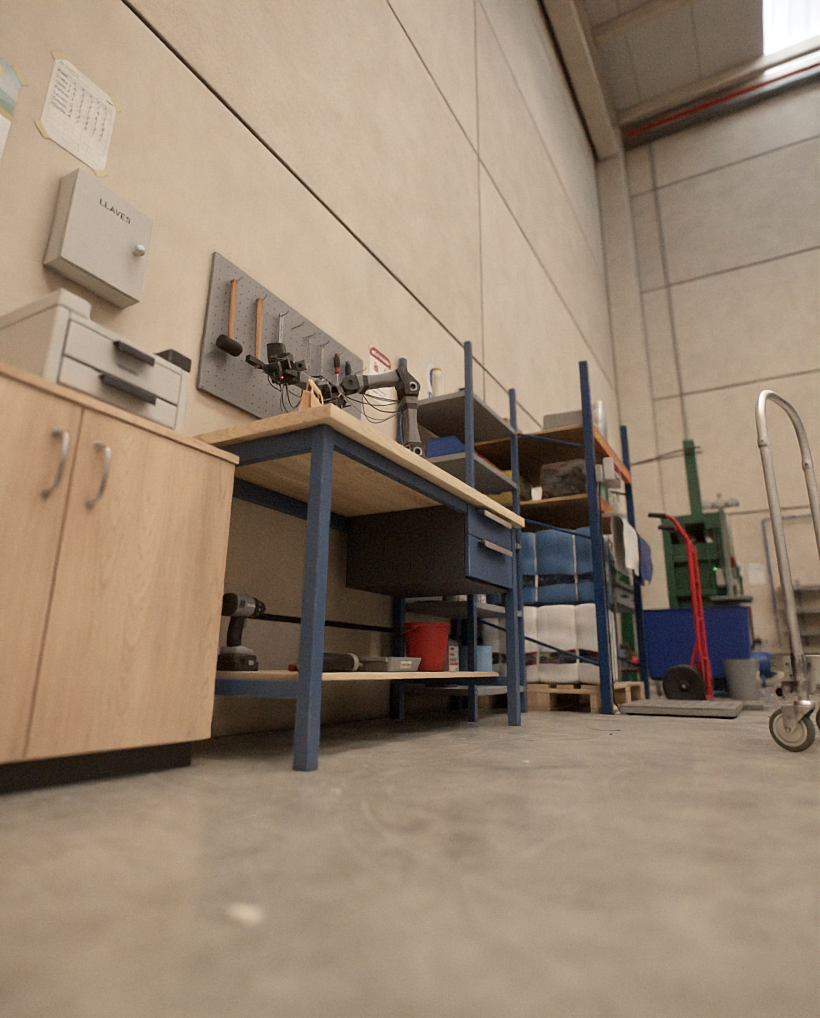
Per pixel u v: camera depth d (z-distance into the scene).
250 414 2.394
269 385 2.493
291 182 2.832
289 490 2.313
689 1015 0.435
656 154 11.172
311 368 2.758
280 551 2.451
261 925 0.582
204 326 2.238
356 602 2.862
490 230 5.307
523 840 0.882
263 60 2.760
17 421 1.184
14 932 0.553
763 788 1.268
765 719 2.964
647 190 11.080
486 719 2.908
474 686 2.813
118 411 1.379
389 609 3.104
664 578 8.848
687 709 3.081
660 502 9.403
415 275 3.871
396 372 2.414
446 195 4.511
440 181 4.444
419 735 2.212
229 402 2.286
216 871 0.732
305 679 1.487
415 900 0.651
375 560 2.584
